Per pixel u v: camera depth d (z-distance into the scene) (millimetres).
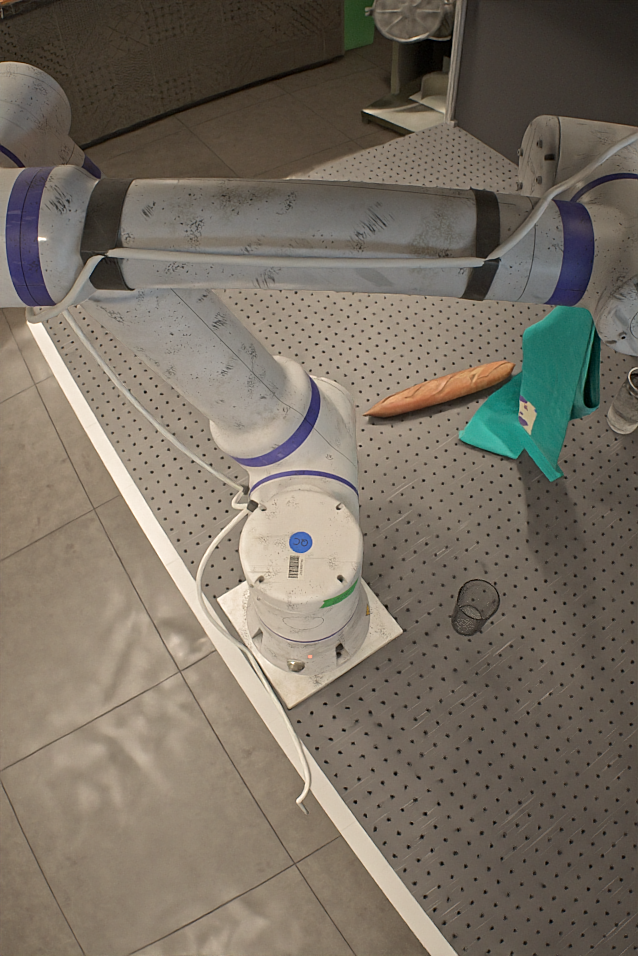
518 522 1186
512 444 1263
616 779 946
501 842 911
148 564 1992
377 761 986
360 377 1364
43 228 449
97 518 2077
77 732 1735
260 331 1443
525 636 1078
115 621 1902
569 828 914
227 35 3033
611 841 897
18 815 1612
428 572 1145
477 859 900
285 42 3234
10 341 2485
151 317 708
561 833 911
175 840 1585
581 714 1005
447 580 1136
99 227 460
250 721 1747
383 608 1105
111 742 1721
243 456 905
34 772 1675
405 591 1129
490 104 1685
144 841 1583
